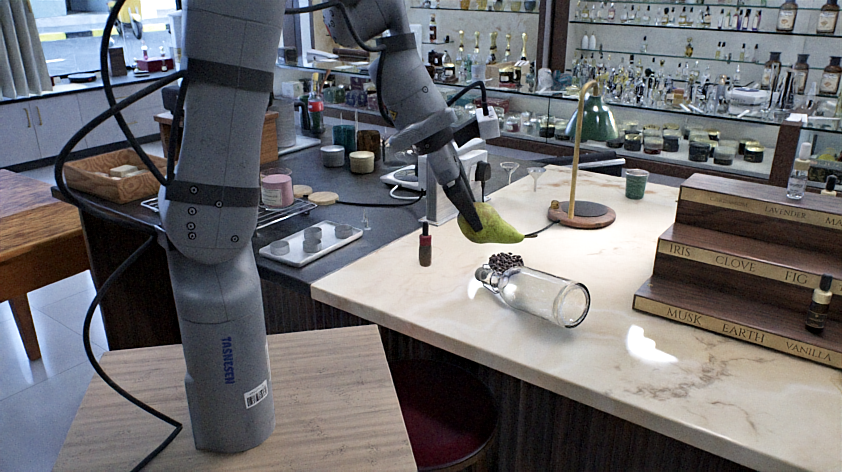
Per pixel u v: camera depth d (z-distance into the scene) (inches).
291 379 35.41
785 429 32.12
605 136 54.10
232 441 29.85
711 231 45.25
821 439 31.43
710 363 37.44
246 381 29.06
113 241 73.01
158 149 220.57
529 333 40.55
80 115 205.26
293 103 80.32
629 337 40.07
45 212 78.74
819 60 144.56
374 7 31.94
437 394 52.24
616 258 50.73
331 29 32.51
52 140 200.21
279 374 35.84
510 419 57.65
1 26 180.84
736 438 31.54
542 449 56.37
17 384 97.63
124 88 214.66
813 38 143.93
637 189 62.62
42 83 193.16
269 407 30.81
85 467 29.24
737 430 32.08
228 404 29.07
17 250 69.00
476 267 49.32
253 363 29.08
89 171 68.95
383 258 50.87
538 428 56.17
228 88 23.90
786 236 42.82
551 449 56.11
